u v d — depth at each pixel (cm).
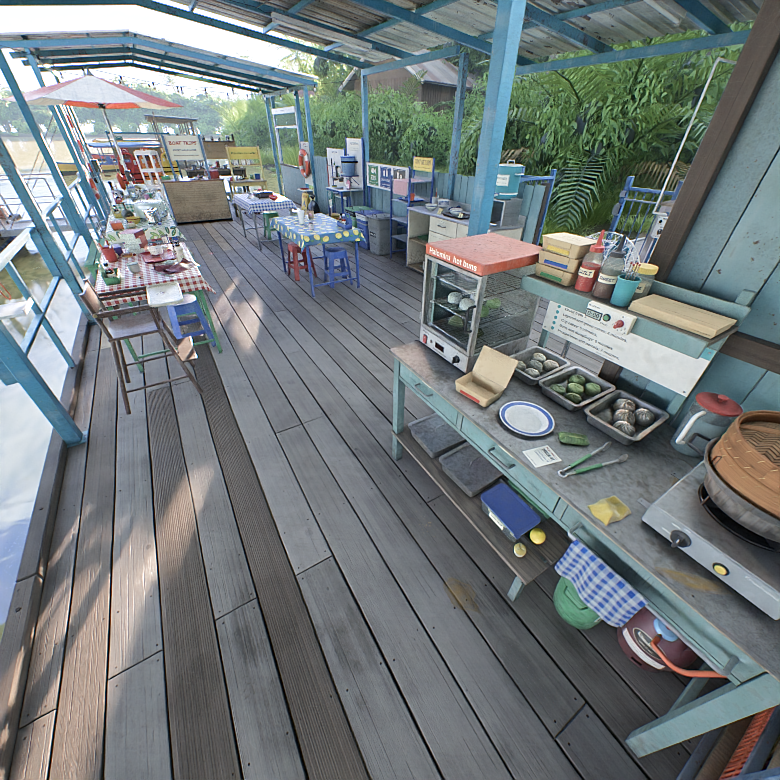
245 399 270.0
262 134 2966.7
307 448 228.8
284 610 151.2
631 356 135.6
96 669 134.0
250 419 251.3
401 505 194.4
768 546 83.8
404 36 439.4
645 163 767.9
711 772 103.0
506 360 140.8
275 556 170.3
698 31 779.9
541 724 122.8
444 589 158.8
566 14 322.0
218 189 761.9
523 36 389.3
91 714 123.7
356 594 156.6
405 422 250.4
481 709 125.8
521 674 134.0
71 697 127.3
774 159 97.0
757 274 106.7
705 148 104.9
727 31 301.1
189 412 257.0
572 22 344.5
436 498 198.4
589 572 99.6
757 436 82.2
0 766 110.7
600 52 368.2
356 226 625.0
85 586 158.3
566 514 111.2
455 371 160.0
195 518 187.1
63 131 597.0
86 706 125.4
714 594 83.1
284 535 179.2
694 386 121.8
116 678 131.9
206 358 318.2
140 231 328.2
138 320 250.8
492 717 124.1
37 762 114.1
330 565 167.1
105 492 199.4
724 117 99.7
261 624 146.8
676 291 116.0
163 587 158.2
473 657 138.3
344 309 409.3
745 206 104.5
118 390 277.9
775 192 98.7
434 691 129.6
